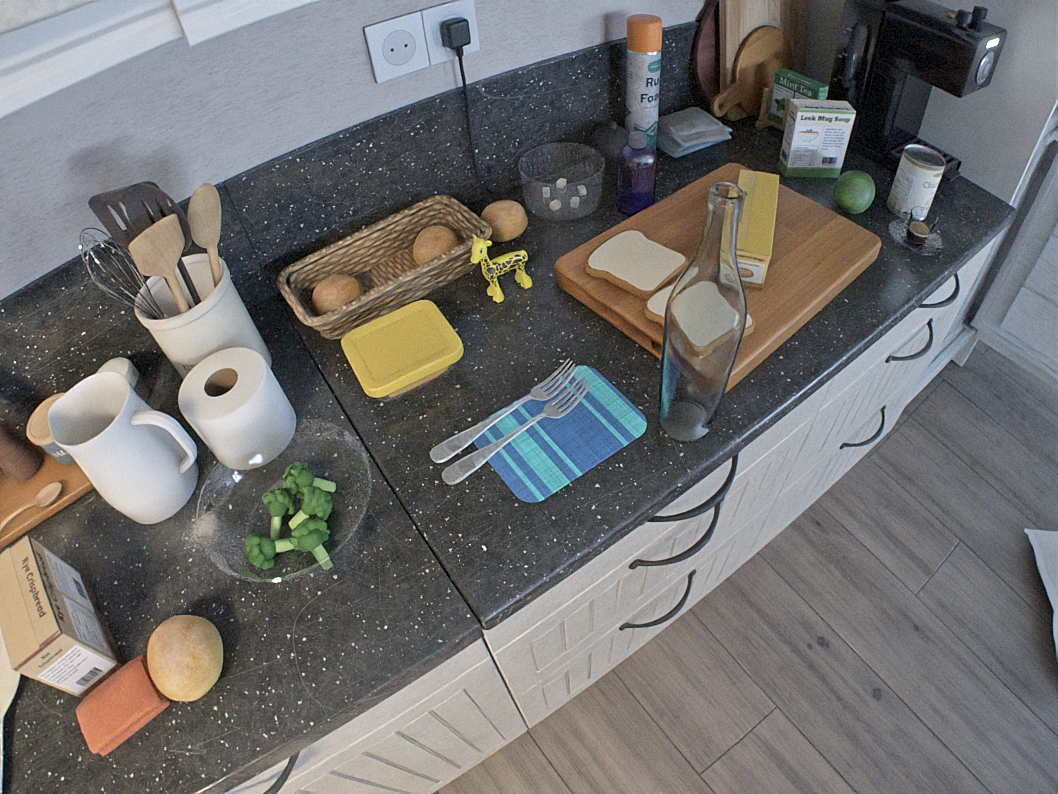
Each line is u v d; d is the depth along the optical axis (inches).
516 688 34.22
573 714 51.24
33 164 22.44
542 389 28.67
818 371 28.55
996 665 48.90
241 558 24.08
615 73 39.10
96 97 22.58
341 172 32.53
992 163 37.46
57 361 28.31
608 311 31.44
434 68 32.29
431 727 29.92
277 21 25.60
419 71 31.89
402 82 31.75
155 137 25.56
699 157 41.80
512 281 34.07
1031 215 52.71
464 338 31.43
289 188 31.24
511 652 28.98
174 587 23.26
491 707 33.95
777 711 49.64
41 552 20.50
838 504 62.47
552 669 36.11
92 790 17.73
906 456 65.46
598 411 27.75
